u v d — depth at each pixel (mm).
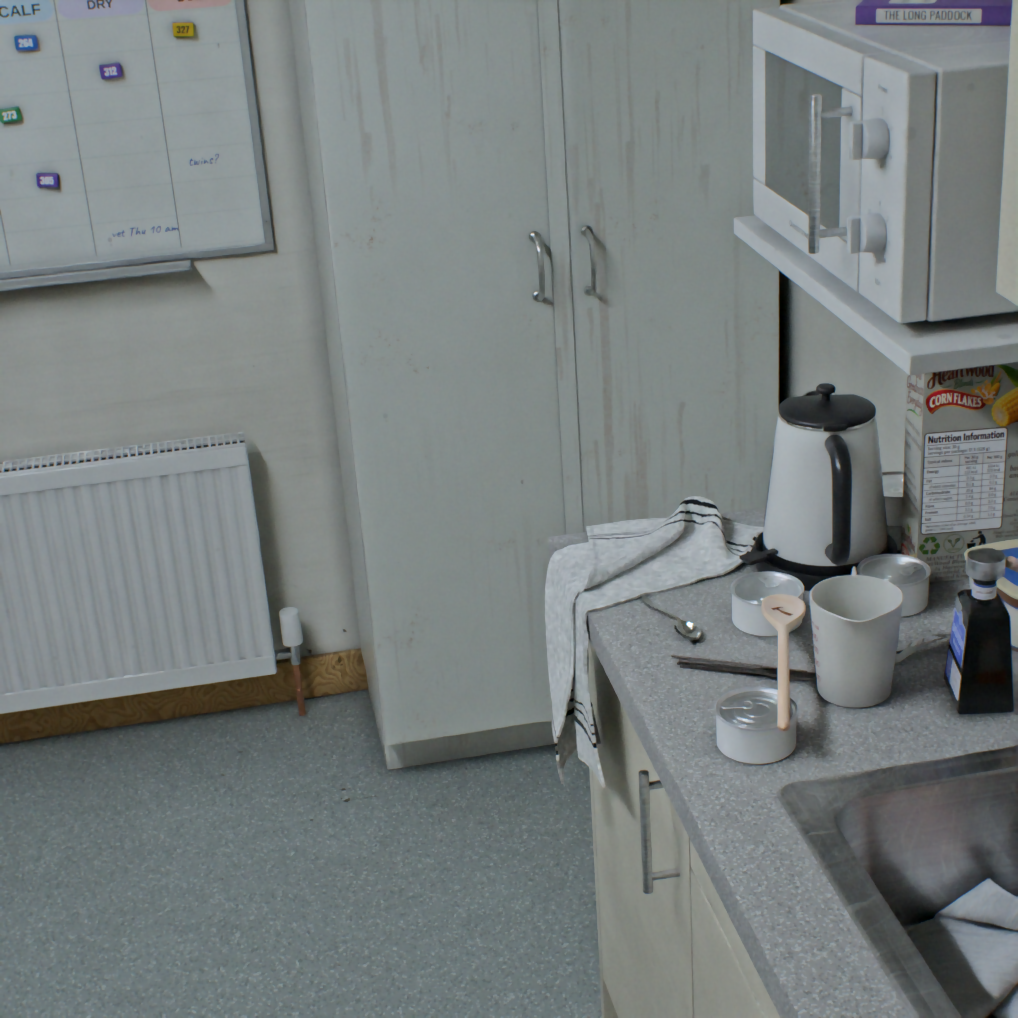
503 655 3346
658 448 3235
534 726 3508
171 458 3367
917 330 1758
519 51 2888
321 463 3561
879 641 1860
